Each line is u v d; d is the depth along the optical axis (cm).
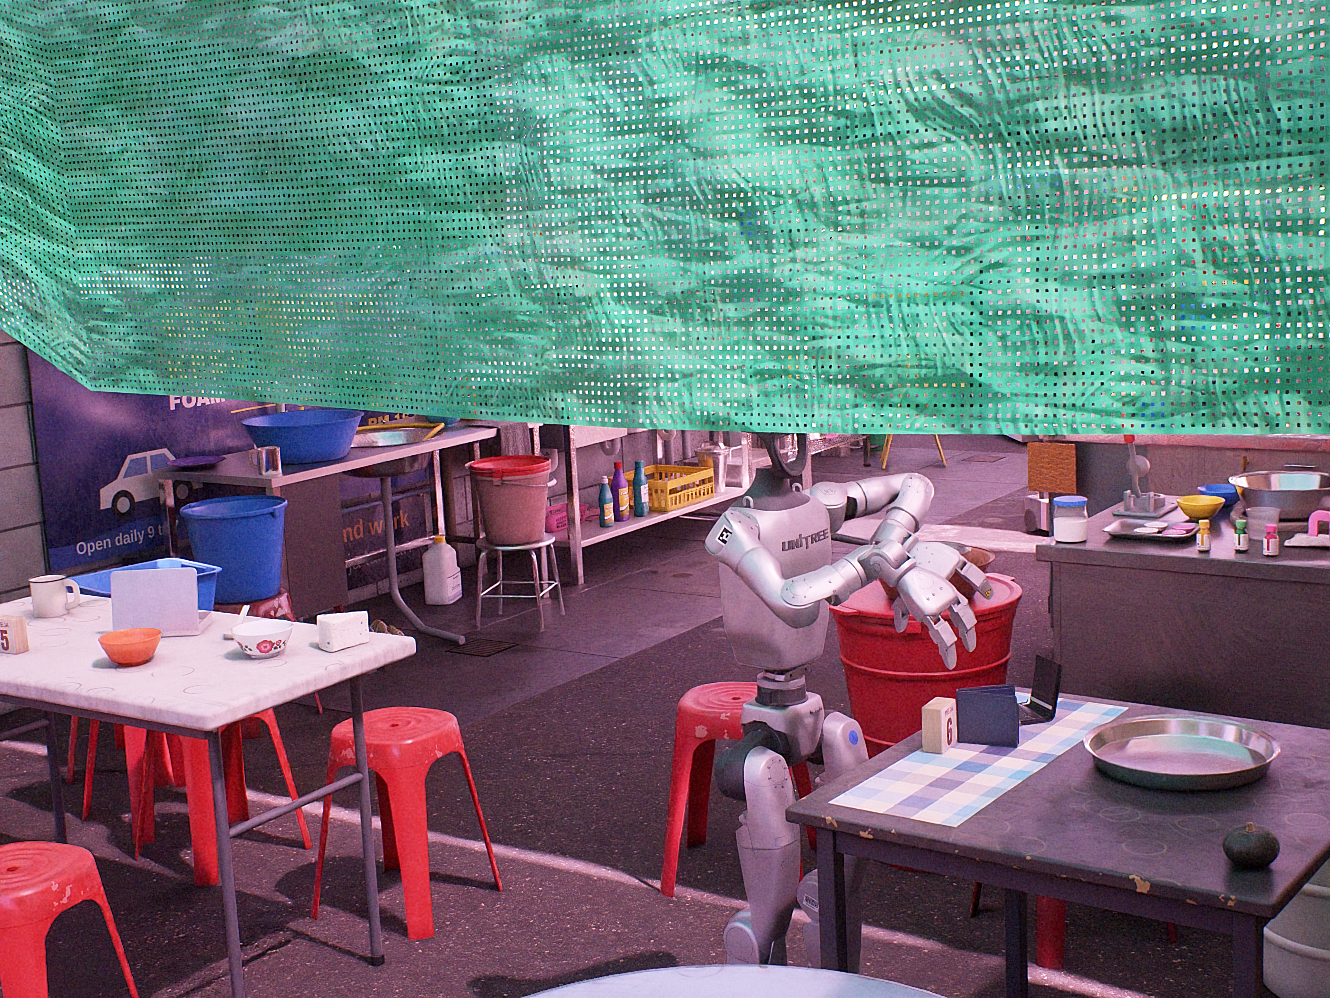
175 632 404.0
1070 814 268.2
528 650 663.7
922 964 389.1
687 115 102.4
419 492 778.1
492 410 113.8
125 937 424.5
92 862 351.6
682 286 103.9
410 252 115.8
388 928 422.1
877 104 96.4
